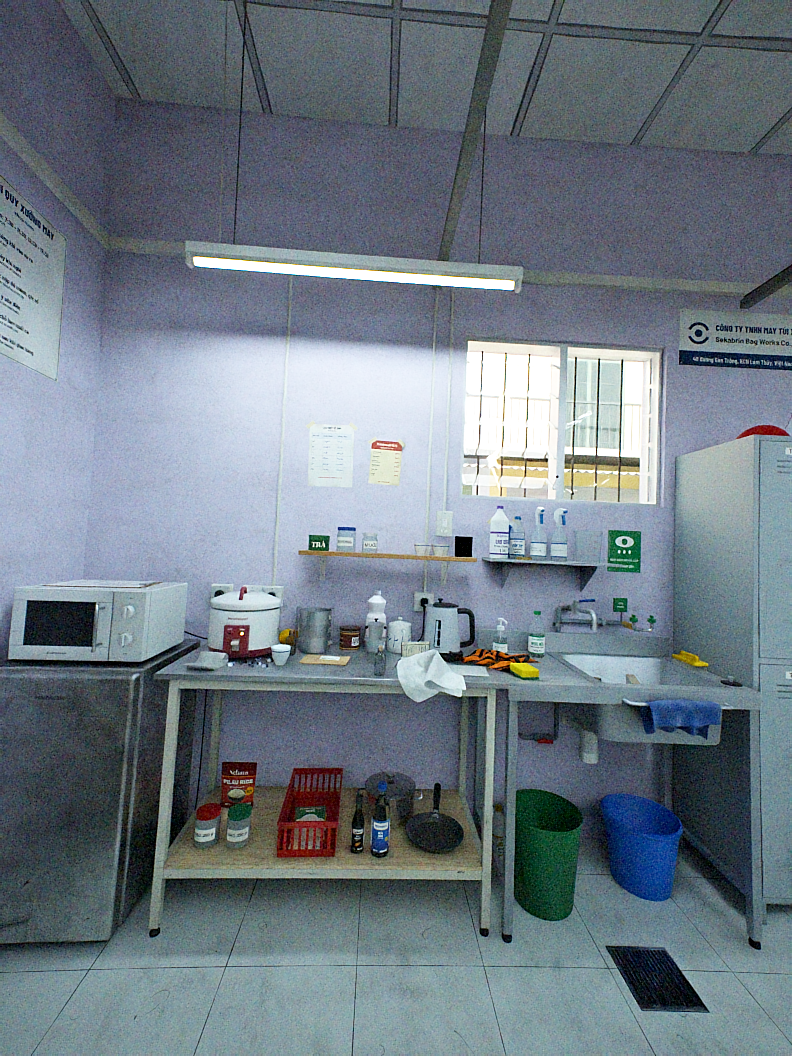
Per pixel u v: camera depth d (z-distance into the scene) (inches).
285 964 55.74
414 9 68.82
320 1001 51.62
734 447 72.29
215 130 85.31
